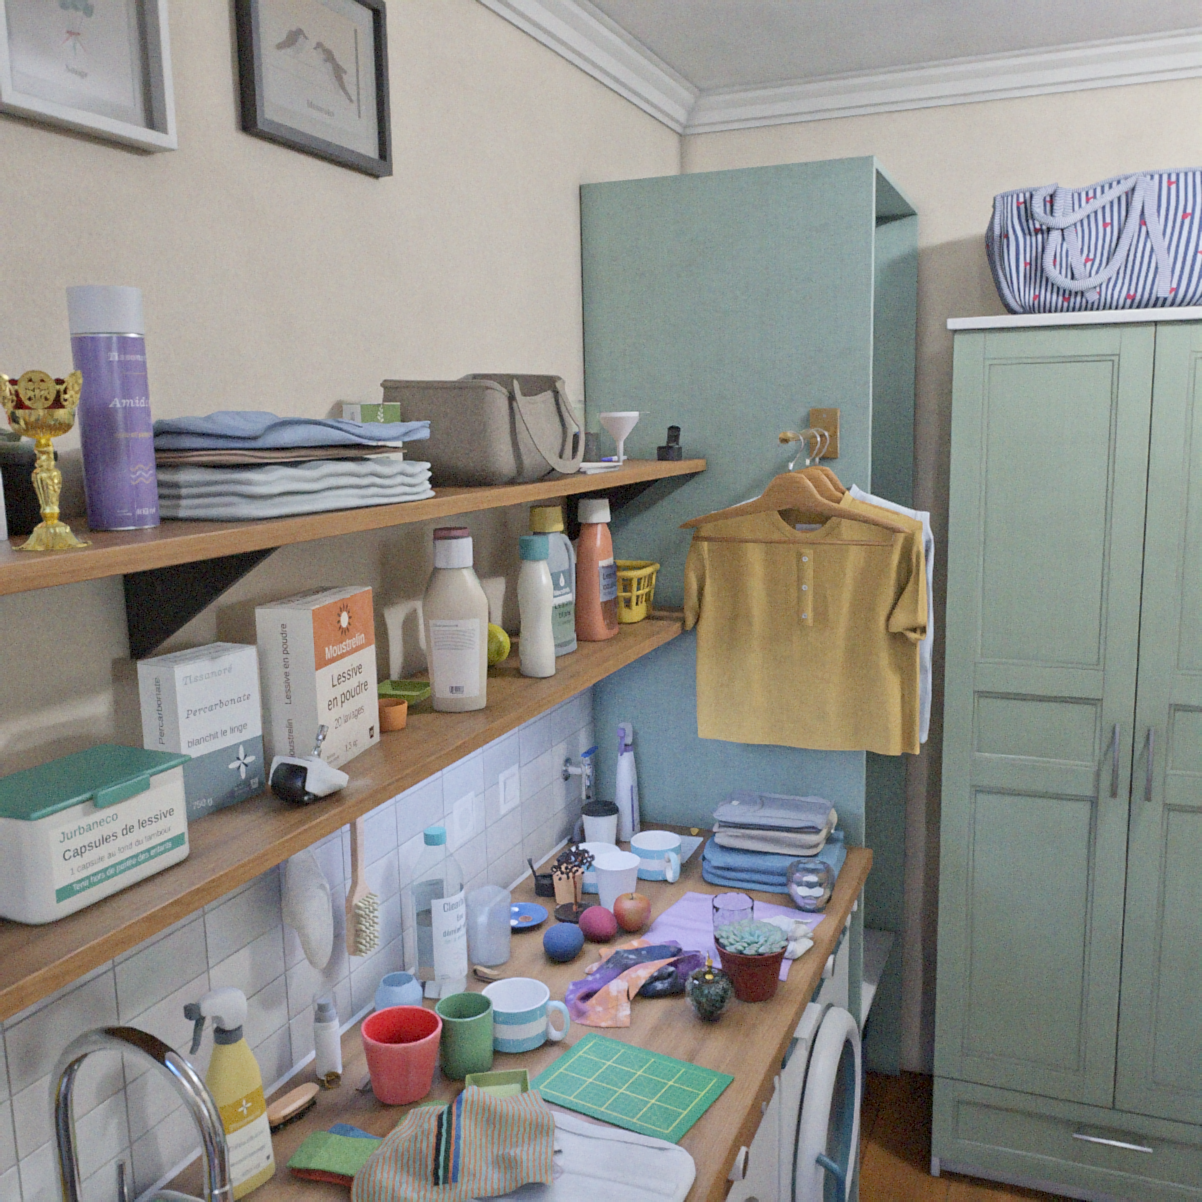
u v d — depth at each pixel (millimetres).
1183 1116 2531
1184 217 2372
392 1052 1549
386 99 1751
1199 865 2444
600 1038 1731
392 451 1403
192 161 1415
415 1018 1645
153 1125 1411
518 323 2241
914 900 3152
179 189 1397
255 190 1523
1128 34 2570
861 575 2212
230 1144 1382
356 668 1465
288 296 1595
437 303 1960
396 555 1875
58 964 925
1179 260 2366
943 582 2992
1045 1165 2665
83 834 1014
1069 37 2583
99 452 1085
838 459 2361
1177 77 2617
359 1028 1779
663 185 2408
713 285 2401
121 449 1088
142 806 1074
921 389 2938
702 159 3055
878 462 2967
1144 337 2323
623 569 2576
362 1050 1717
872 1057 3225
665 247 2427
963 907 2641
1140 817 2468
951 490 2508
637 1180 1369
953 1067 2708
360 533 1779
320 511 1256
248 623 1547
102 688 1318
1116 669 2440
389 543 1855
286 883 1585
